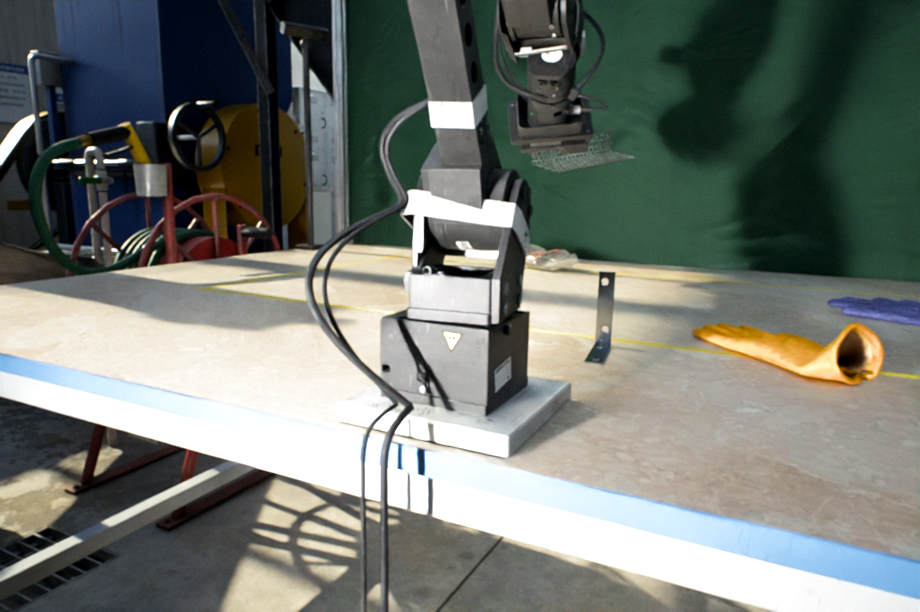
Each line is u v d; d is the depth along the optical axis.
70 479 2.017
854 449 0.486
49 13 5.060
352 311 0.965
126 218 2.857
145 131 2.475
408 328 0.515
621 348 0.773
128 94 2.719
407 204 0.522
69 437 2.340
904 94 1.311
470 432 0.470
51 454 2.195
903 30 1.295
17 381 0.726
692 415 0.553
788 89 1.397
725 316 0.970
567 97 0.801
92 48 2.778
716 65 1.458
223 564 1.587
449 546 1.681
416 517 1.822
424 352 0.512
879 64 1.320
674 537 0.401
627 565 0.429
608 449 0.479
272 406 0.559
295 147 2.940
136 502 1.882
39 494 1.920
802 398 0.601
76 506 1.854
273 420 0.541
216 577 1.535
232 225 2.847
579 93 0.853
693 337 0.834
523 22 0.698
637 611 1.437
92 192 2.312
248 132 2.689
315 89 7.337
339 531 1.744
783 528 0.373
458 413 0.501
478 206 0.512
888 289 1.251
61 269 2.557
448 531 1.752
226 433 0.584
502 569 1.584
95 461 1.970
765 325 0.912
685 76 1.487
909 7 1.284
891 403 0.591
